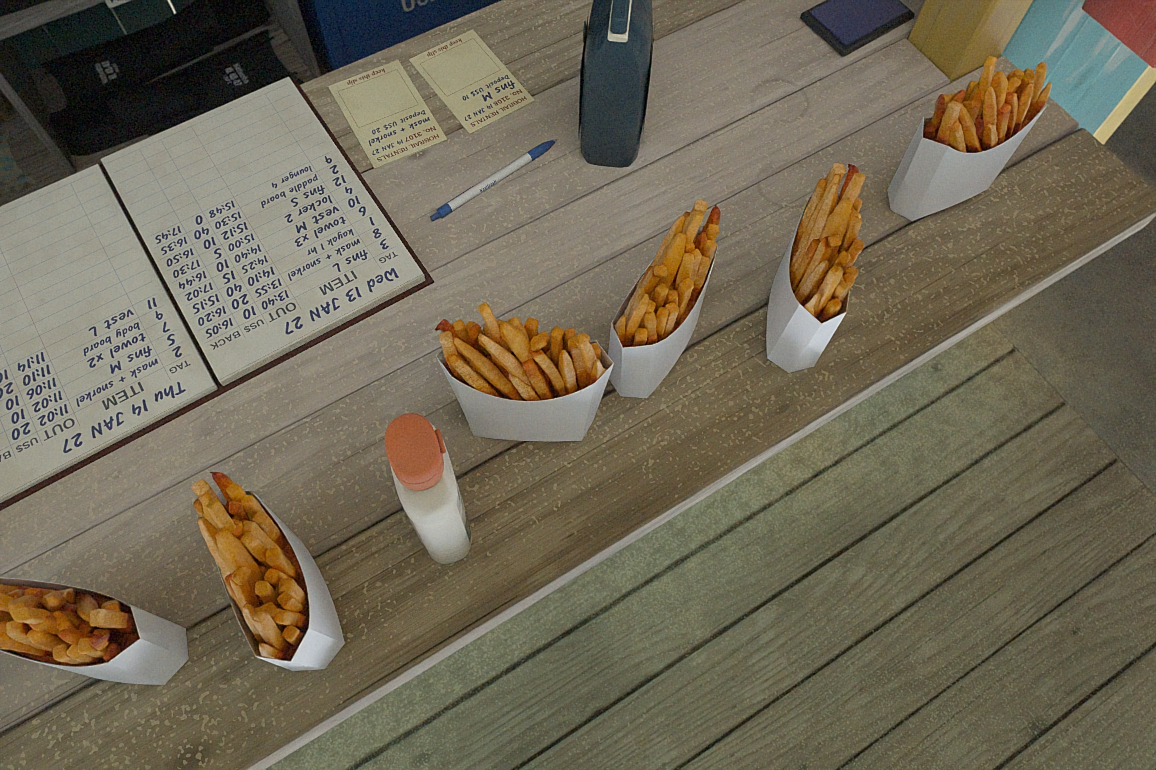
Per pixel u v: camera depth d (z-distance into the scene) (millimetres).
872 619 1545
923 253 781
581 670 1500
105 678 588
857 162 824
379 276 745
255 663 619
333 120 836
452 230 783
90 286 741
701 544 1601
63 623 508
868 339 741
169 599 638
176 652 593
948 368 1765
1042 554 1602
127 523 662
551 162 819
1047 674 1510
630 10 689
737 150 828
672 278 624
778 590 1567
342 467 684
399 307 748
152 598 638
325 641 575
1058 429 1711
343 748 1440
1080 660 1521
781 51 885
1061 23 914
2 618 522
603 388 643
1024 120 743
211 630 629
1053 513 1637
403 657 623
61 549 652
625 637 1526
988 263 777
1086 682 1505
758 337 741
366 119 835
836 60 881
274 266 748
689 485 682
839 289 619
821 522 1622
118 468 681
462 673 1494
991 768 1443
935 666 1513
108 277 745
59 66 1943
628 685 1491
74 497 670
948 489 1653
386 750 1444
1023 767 1444
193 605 636
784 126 842
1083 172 824
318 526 663
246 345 715
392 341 733
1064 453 1689
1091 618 1553
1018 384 1753
